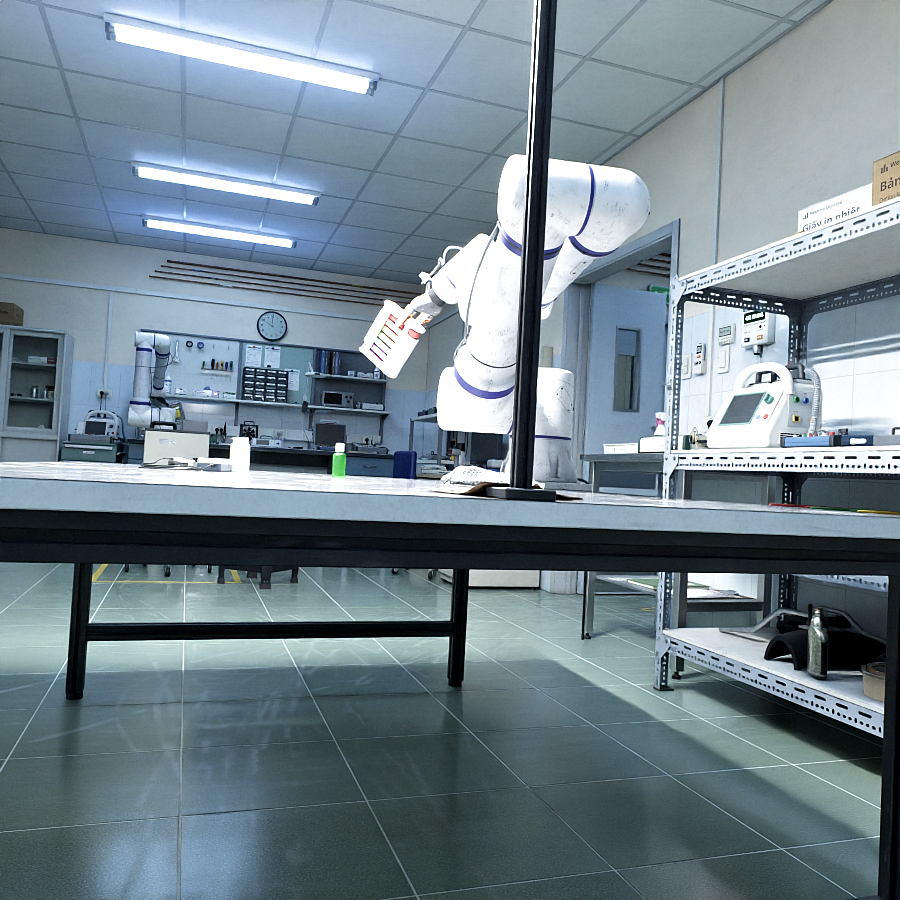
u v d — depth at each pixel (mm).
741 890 1441
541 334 5517
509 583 5149
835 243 2162
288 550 746
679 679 2995
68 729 2090
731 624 3435
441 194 5491
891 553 989
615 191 1437
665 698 2716
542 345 5490
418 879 1418
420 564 786
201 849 1484
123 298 7214
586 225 1461
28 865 1393
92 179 5573
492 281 1609
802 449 2230
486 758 2044
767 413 2547
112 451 6482
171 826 1570
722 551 910
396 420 8041
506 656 3221
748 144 3531
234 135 4689
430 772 1928
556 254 1539
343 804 1717
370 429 7951
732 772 2041
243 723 2215
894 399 2712
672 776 1989
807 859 1578
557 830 1647
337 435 7519
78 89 4208
